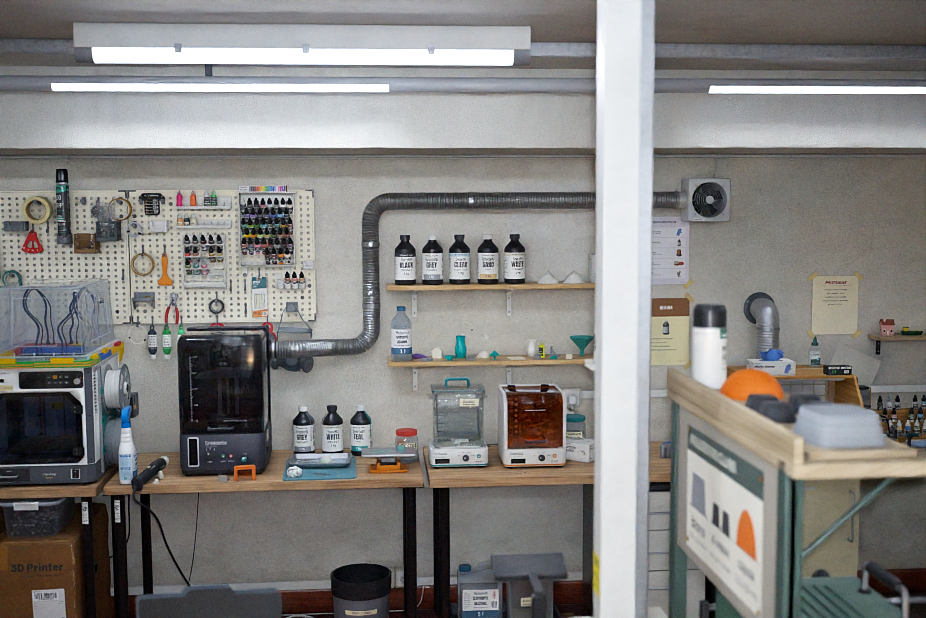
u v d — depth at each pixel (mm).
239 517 4742
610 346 1806
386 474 4256
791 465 1528
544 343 4777
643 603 2263
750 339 4851
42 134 4055
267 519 4753
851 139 4306
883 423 4730
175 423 4680
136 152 4415
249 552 4760
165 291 4602
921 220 4863
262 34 3113
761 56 3554
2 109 4034
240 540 4752
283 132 4126
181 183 4586
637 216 1789
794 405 1829
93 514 4415
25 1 2756
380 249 4680
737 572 1778
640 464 2234
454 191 4682
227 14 2957
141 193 4555
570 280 4632
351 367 4719
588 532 4675
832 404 1666
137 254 4548
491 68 4157
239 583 4750
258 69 4096
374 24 3133
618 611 1852
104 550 4542
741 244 4806
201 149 4190
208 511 4728
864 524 4979
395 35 3143
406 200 4573
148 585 4638
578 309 4775
